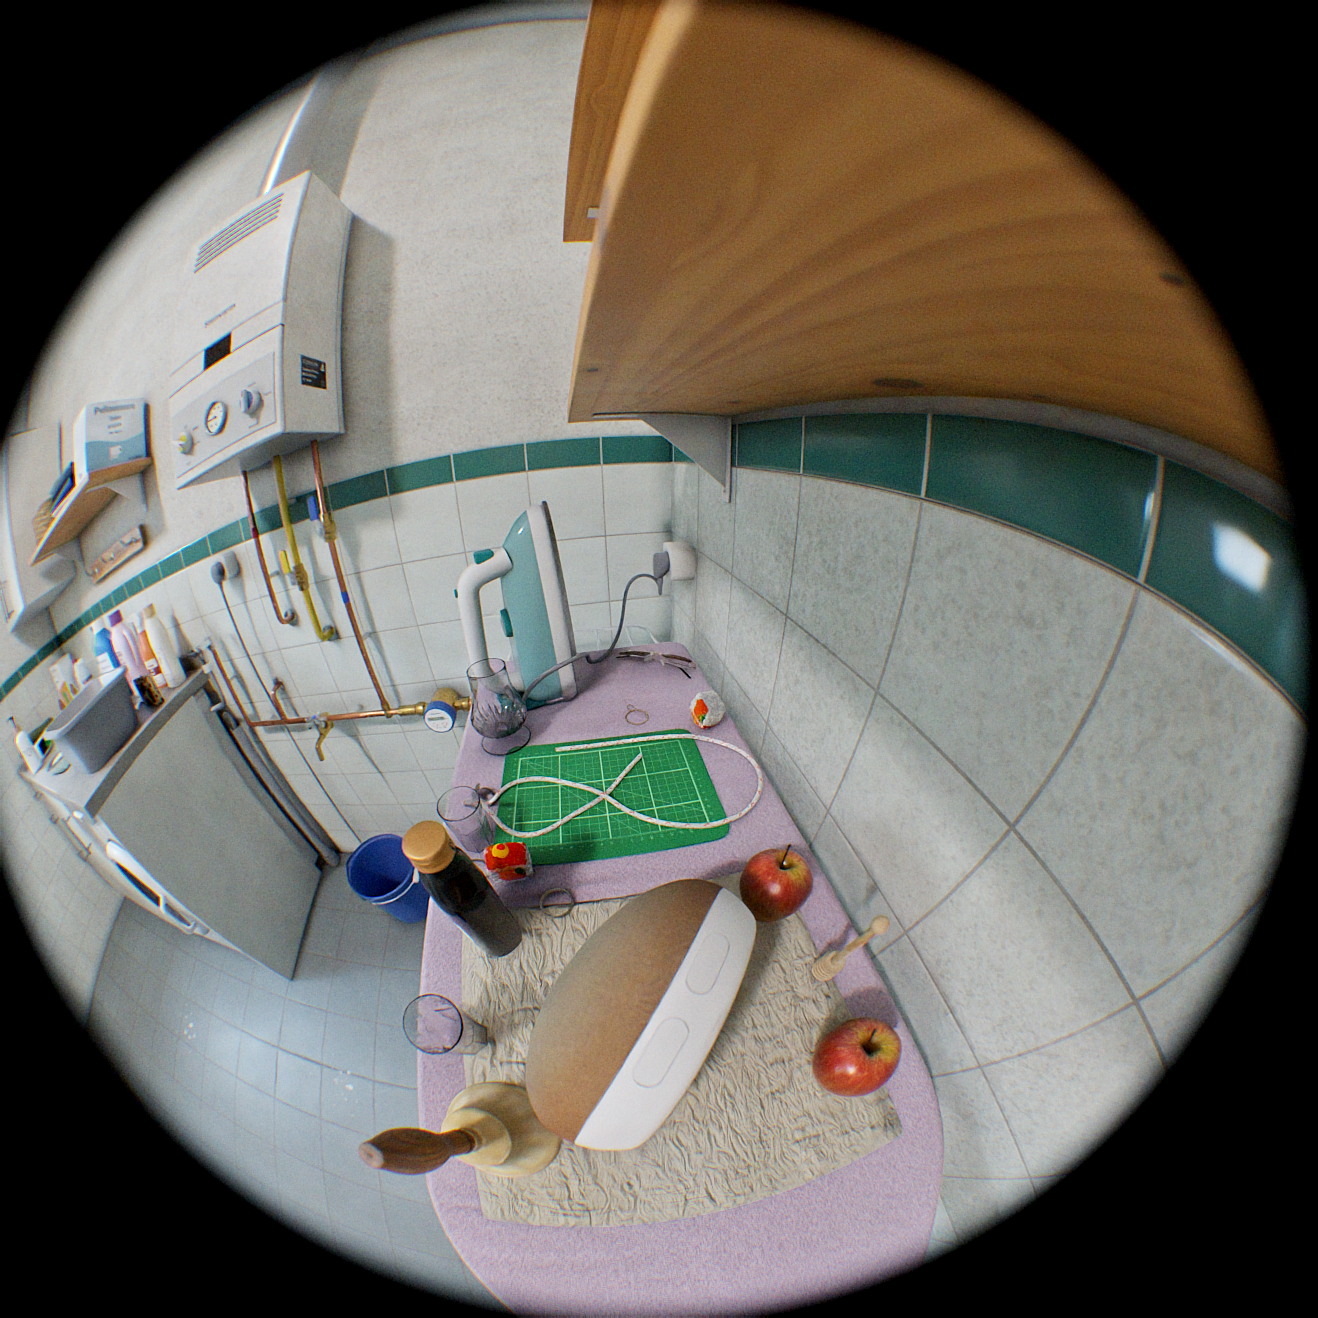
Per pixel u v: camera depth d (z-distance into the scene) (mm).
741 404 323
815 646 345
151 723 402
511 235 414
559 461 682
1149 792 52
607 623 875
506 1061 156
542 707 545
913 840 219
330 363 426
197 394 238
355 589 703
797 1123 104
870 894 262
